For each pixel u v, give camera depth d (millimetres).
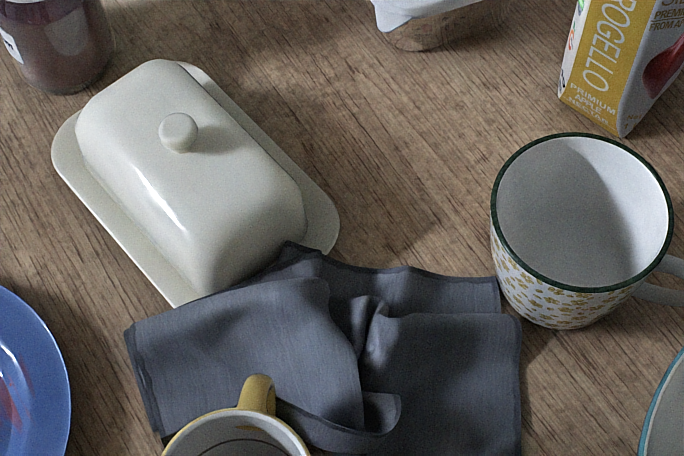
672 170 722
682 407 591
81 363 659
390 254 693
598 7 641
